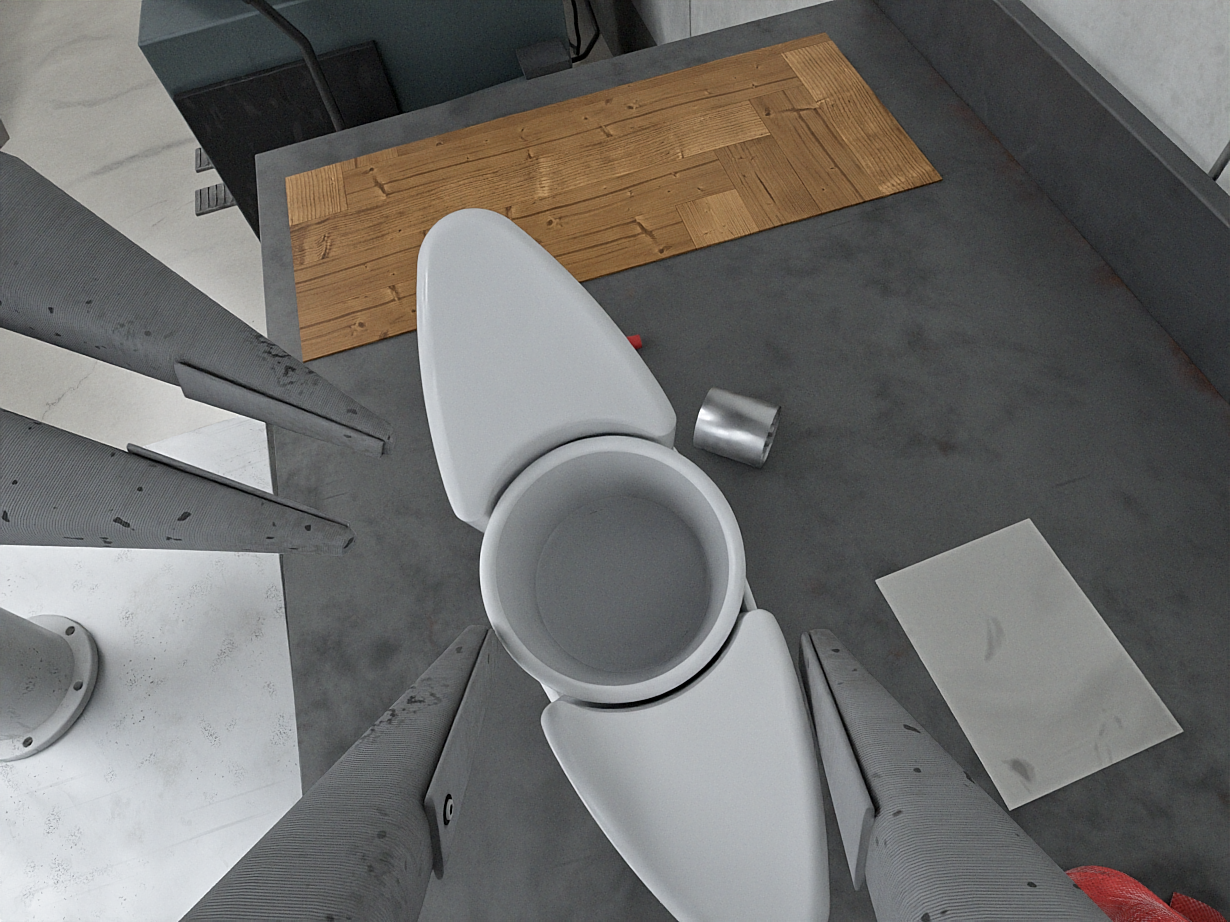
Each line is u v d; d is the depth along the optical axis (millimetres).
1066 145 634
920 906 77
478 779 479
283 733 633
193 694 658
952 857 80
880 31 818
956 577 511
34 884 592
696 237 689
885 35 814
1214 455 537
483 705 119
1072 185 641
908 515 538
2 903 587
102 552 738
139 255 148
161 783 622
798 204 697
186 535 134
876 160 716
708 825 108
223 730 640
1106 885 377
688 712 118
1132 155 573
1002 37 668
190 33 1492
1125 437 551
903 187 695
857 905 425
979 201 680
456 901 446
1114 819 432
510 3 1617
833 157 724
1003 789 445
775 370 611
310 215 756
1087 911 74
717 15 1420
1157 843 424
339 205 759
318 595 552
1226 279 526
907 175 702
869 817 89
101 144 2405
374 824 87
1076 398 571
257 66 1578
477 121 808
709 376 614
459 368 126
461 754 105
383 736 101
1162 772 442
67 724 649
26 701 623
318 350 667
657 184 729
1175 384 569
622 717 121
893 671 486
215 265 2066
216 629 686
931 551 523
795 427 583
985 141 718
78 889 587
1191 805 432
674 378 617
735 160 735
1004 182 689
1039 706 465
